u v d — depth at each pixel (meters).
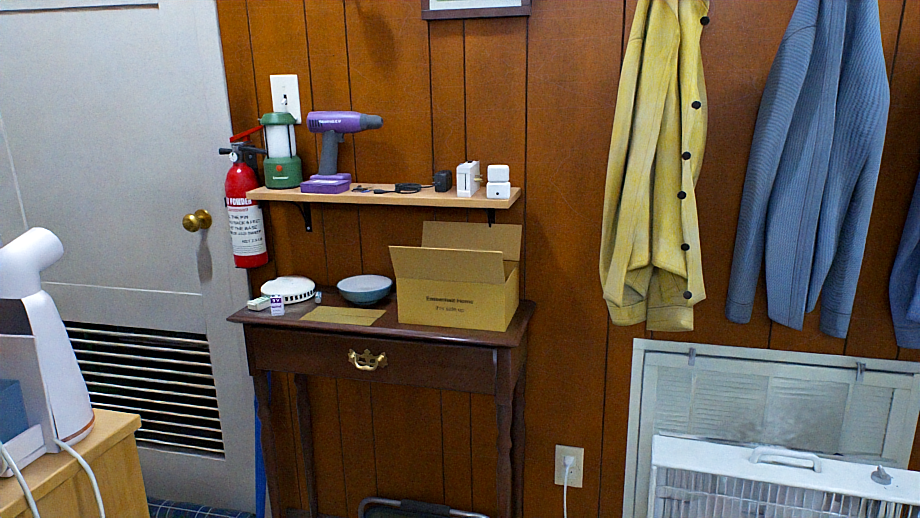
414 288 1.384
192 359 2.966
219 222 1.720
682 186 1.216
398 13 1.436
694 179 1.354
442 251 1.308
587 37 1.349
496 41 1.399
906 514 1.467
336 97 1.531
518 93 1.419
